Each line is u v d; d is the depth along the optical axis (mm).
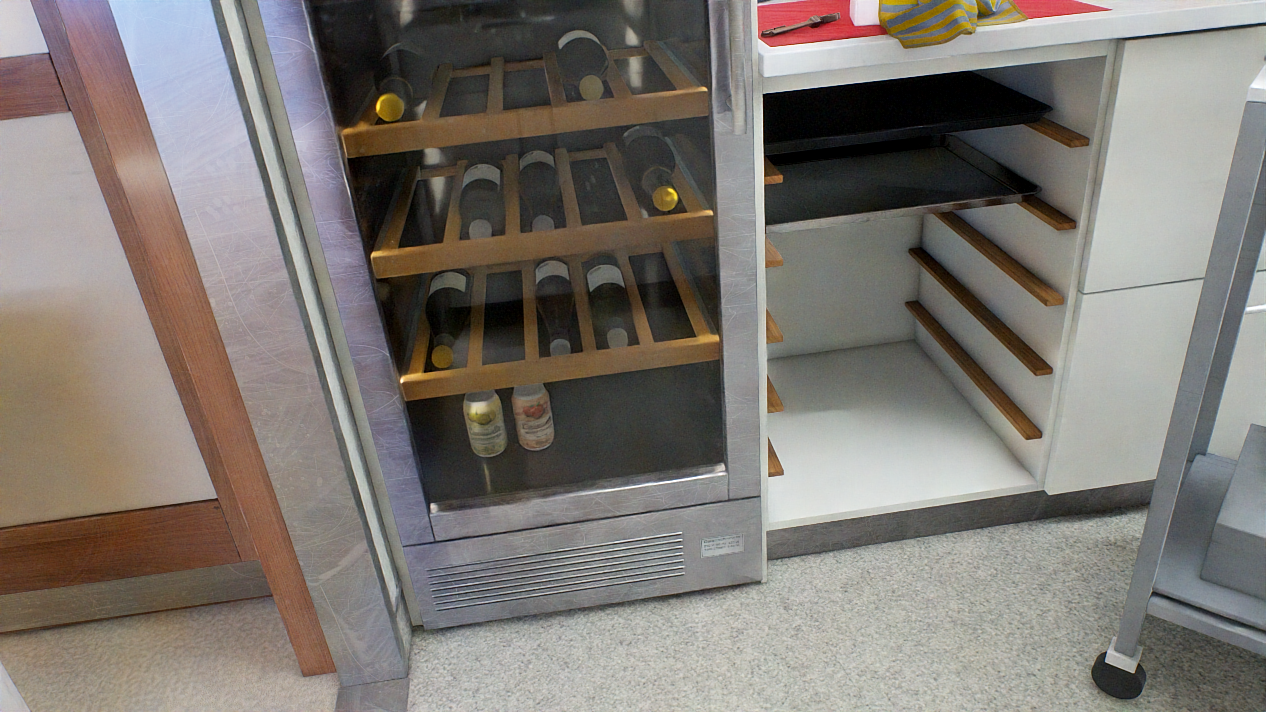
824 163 1721
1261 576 1185
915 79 1693
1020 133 1514
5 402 1451
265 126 1142
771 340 1421
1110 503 1702
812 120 1513
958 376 1891
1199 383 1073
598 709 1411
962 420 1803
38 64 1214
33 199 1305
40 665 1596
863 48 1171
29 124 1256
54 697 1527
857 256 1989
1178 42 1235
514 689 1460
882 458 1717
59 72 1222
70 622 1664
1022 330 1596
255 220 1109
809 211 1506
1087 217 1371
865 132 1366
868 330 2082
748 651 1486
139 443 1513
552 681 1468
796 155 1744
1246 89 1278
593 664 1491
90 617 1664
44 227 1326
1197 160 1323
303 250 1241
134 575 1631
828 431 1811
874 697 1384
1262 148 933
